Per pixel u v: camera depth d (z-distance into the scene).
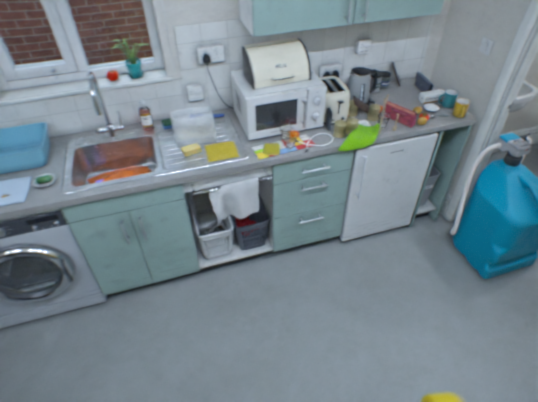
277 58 2.175
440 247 2.874
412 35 2.646
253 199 2.239
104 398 2.124
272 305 2.533
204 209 2.957
